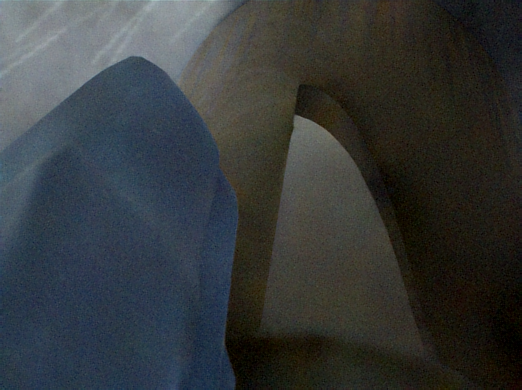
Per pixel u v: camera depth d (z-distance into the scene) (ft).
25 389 0.170
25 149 0.298
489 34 0.731
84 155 0.225
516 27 0.729
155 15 0.744
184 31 0.745
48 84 0.757
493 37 0.731
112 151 0.258
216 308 0.250
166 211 0.249
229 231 0.279
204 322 0.241
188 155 0.273
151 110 0.274
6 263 0.190
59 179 0.212
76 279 0.197
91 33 0.749
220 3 0.740
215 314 0.248
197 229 0.259
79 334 0.190
